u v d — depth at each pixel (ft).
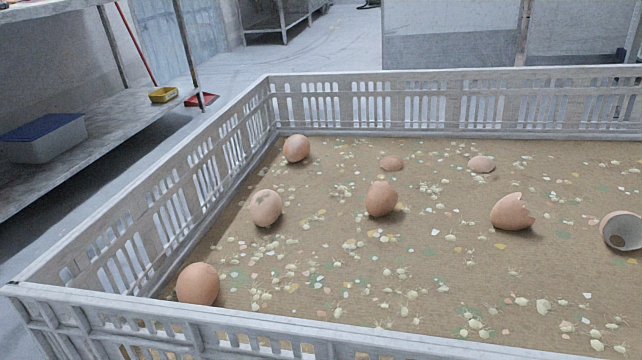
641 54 8.171
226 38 15.648
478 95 2.247
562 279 1.352
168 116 9.888
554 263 1.419
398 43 10.171
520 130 2.288
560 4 9.011
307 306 1.352
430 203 1.807
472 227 1.633
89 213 6.254
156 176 1.484
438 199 1.828
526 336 1.177
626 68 2.009
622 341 1.135
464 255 1.496
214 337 0.903
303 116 2.574
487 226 1.630
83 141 7.157
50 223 6.105
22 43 7.816
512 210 1.531
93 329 1.001
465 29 9.701
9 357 4.003
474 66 10.086
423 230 1.645
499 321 1.230
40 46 8.181
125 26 10.445
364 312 1.308
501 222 1.562
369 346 0.754
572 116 2.190
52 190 7.039
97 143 7.012
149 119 7.884
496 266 1.432
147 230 1.457
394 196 1.717
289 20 17.401
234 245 1.674
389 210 1.723
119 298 0.916
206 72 13.402
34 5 5.429
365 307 1.325
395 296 1.354
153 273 1.499
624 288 1.295
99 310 0.950
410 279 1.416
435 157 2.177
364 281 1.425
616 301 1.254
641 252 1.426
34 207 6.576
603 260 1.410
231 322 0.826
